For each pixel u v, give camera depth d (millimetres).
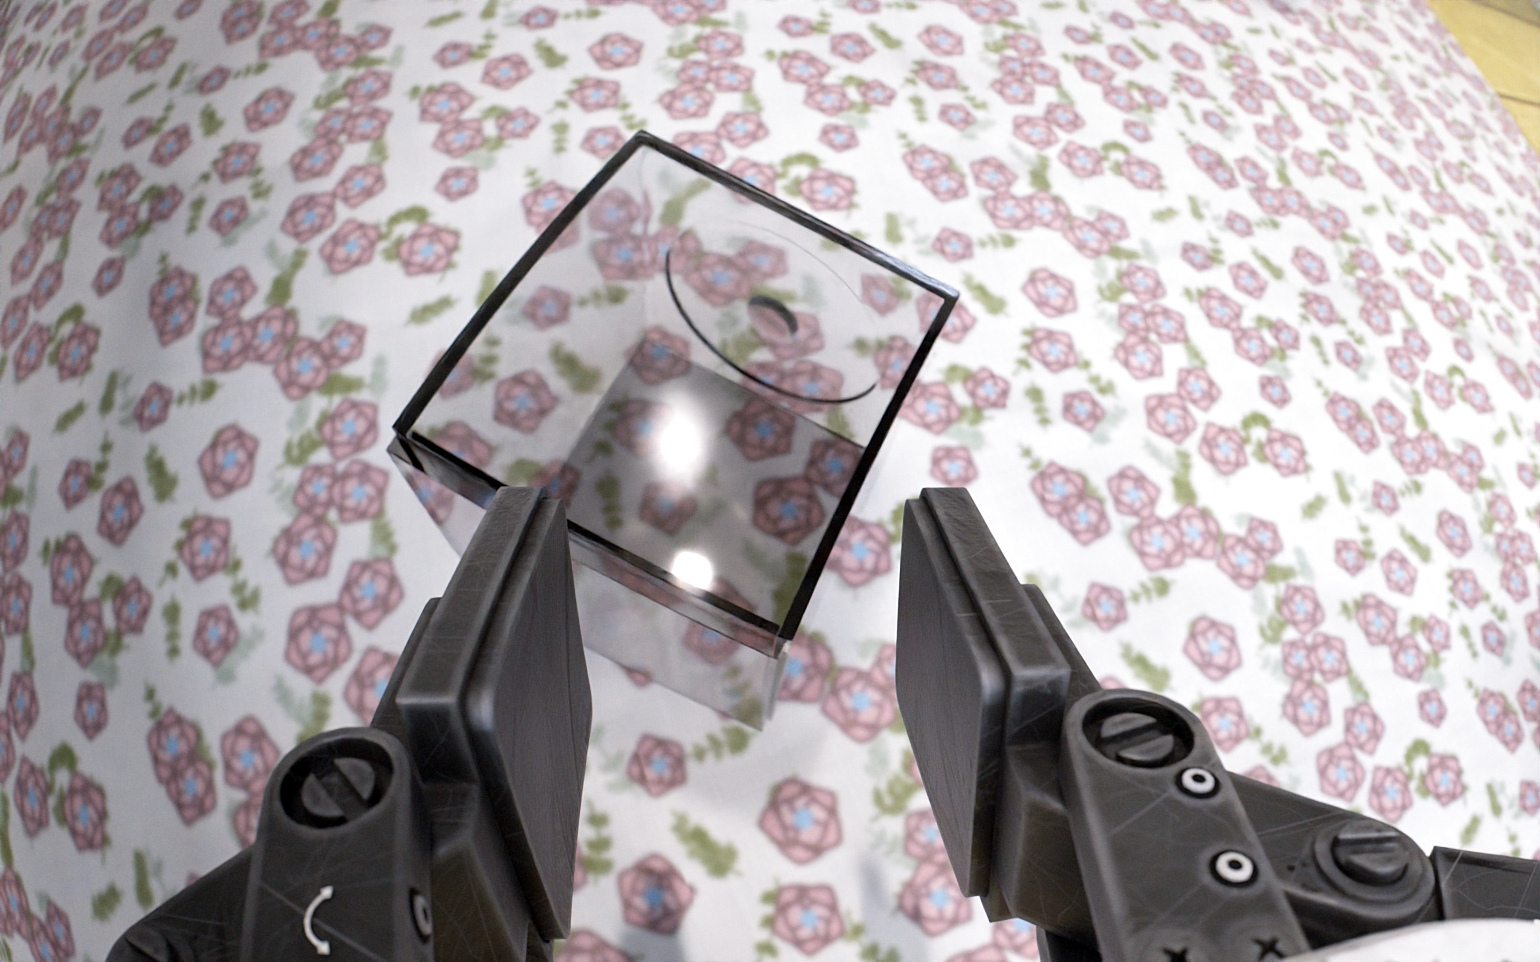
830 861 170
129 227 105
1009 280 266
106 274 98
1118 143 322
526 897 53
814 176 243
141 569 95
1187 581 254
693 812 159
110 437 94
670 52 231
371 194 159
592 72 212
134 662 87
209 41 129
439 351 161
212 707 99
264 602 116
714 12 246
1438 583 310
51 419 79
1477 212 456
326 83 156
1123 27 360
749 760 170
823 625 193
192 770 91
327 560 129
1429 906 66
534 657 61
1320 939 62
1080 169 305
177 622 99
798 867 166
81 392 89
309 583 124
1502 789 284
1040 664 69
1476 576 323
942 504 93
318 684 119
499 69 194
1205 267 316
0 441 62
